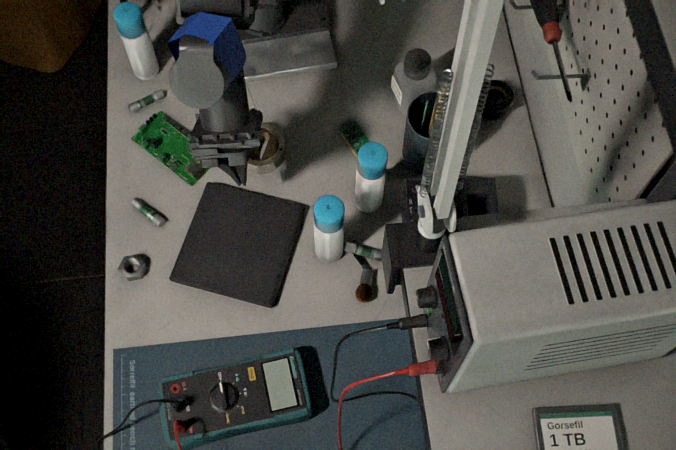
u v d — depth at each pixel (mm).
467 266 555
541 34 1091
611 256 561
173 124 1138
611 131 841
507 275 553
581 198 1001
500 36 1227
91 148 2159
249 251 1049
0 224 2059
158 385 953
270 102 1167
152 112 1155
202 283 1029
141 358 1001
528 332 537
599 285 551
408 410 981
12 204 2083
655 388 676
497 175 1125
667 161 765
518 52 1203
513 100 1147
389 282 744
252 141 890
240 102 896
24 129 2179
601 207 748
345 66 1197
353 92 1178
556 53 887
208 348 1008
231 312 1031
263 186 1109
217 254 1046
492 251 560
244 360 968
